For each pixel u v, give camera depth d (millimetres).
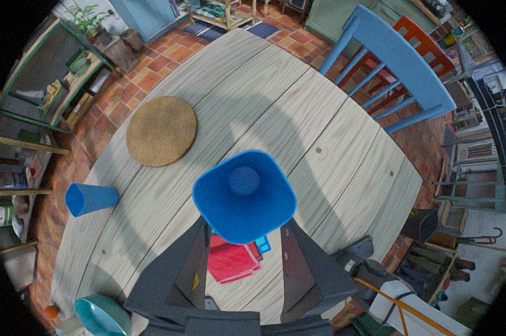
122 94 985
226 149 293
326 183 309
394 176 331
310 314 65
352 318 1056
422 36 333
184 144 274
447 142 1356
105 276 242
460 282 570
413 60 193
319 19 982
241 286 278
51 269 748
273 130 305
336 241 304
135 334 232
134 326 236
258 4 1188
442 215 1008
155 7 730
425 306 92
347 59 1228
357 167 320
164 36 1055
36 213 777
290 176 302
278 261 289
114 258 251
